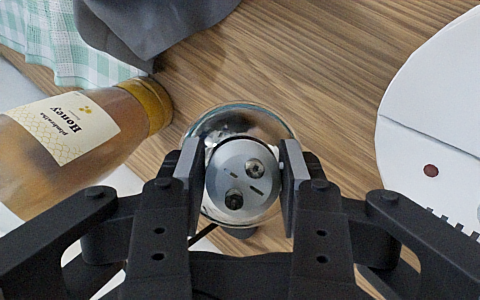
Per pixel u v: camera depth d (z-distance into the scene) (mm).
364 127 208
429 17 170
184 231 87
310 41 210
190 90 286
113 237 111
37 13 383
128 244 113
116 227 110
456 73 136
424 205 164
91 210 104
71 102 254
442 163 153
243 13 231
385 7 180
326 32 202
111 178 395
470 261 87
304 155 151
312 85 219
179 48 277
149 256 79
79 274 110
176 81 292
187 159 137
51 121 236
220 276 83
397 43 182
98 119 252
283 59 225
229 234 310
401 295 104
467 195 151
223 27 244
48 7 368
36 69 436
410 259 220
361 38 192
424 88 144
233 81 256
